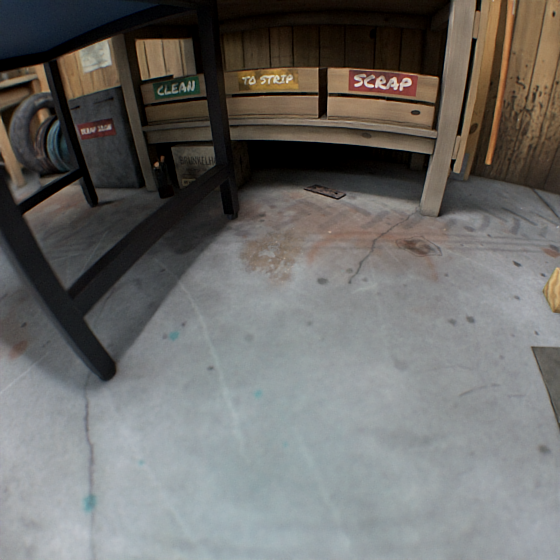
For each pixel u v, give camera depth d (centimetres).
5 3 30.8
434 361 60.4
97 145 132.0
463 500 37.4
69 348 64.9
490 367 57.4
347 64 133.7
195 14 100.6
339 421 51.7
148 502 39.3
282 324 71.1
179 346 66.4
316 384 58.2
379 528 36.1
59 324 44.6
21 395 52.8
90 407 52.8
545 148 124.7
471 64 73.3
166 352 65.0
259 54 140.8
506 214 113.5
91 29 73.2
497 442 44.2
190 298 79.0
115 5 55.6
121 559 31.2
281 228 105.3
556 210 119.3
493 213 113.8
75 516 35.2
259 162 163.7
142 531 35.3
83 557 30.2
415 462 44.1
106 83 169.4
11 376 56.5
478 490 38.1
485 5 58.4
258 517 38.6
